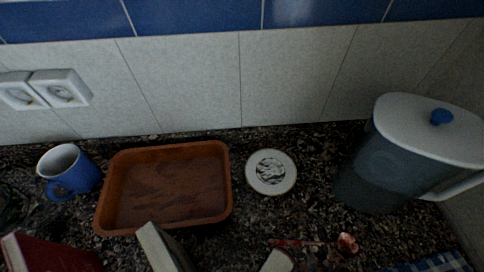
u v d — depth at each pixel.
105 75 0.394
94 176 0.497
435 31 0.377
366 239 0.435
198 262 0.415
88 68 0.380
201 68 0.399
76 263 0.346
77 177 0.457
